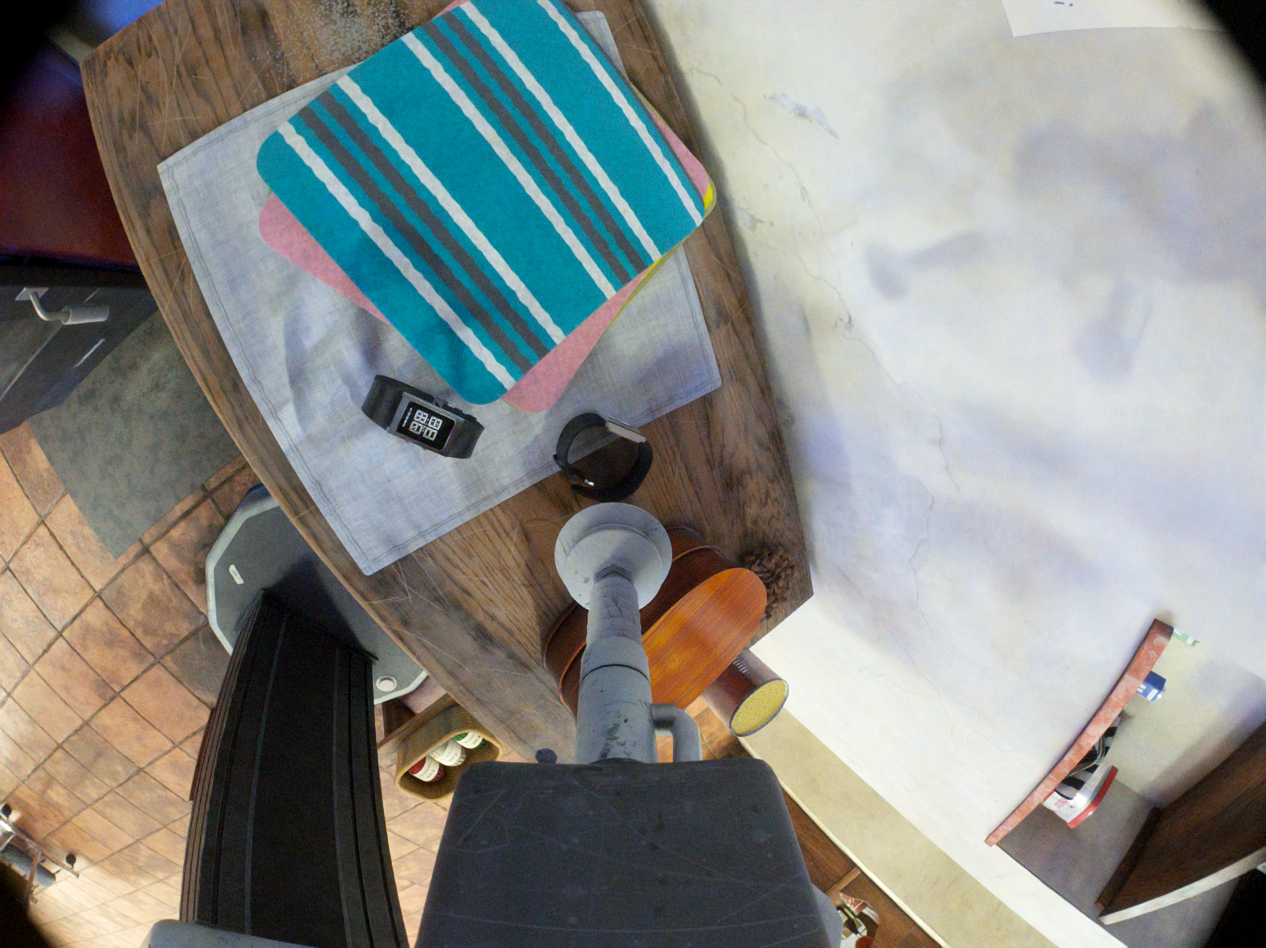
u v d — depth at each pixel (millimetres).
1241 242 73
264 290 226
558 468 364
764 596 394
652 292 351
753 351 417
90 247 302
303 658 696
